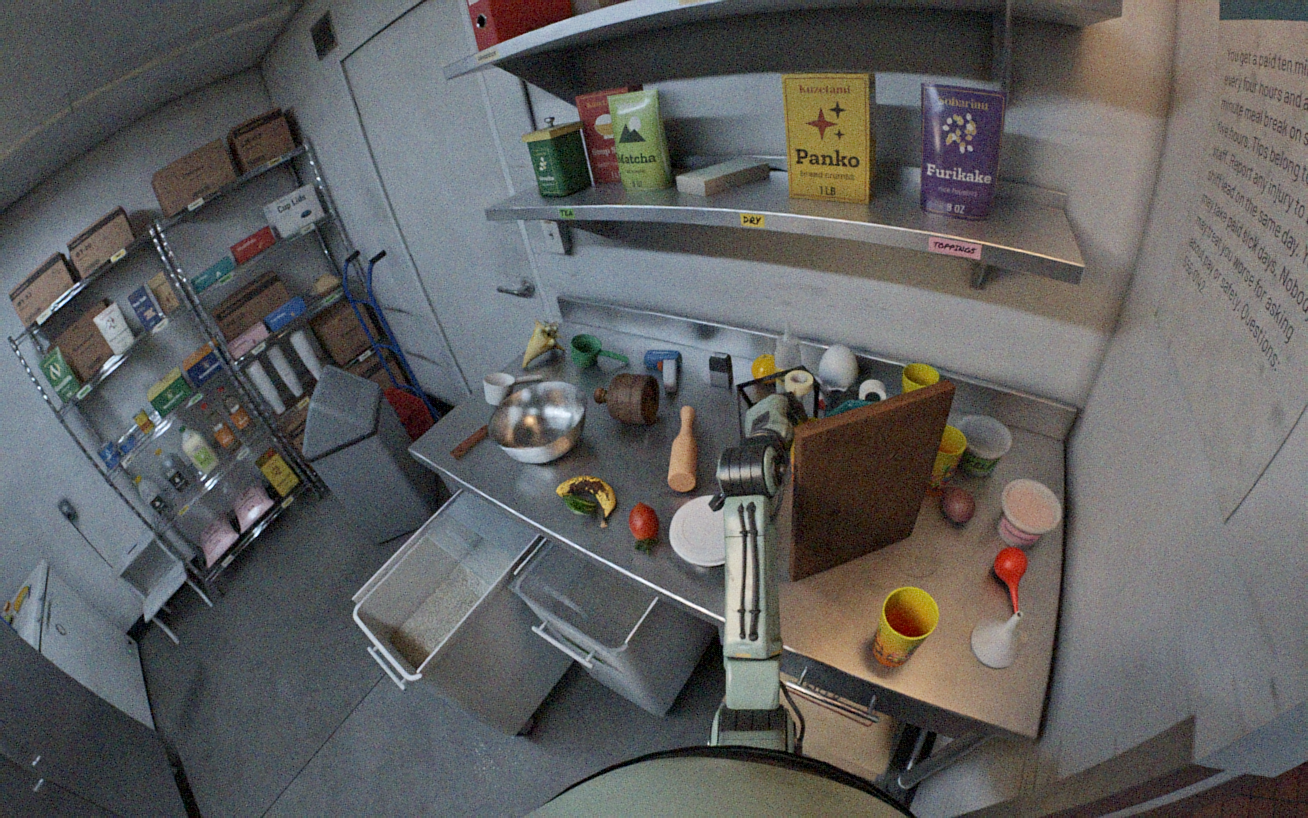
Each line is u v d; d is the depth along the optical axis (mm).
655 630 1071
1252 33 167
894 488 698
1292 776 513
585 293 1524
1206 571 286
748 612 556
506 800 1251
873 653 671
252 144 1645
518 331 1905
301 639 1760
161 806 827
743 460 600
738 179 857
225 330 1913
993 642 604
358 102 1515
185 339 1877
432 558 1293
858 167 678
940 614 693
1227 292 314
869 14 640
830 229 687
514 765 1345
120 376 1564
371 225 2029
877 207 698
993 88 608
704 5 554
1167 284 479
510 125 1225
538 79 926
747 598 561
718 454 1048
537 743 1402
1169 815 245
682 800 83
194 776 1173
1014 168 677
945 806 759
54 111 556
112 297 1432
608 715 1461
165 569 1915
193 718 1395
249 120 1580
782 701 1048
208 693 1510
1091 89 507
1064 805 354
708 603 788
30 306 877
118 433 1596
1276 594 175
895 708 701
